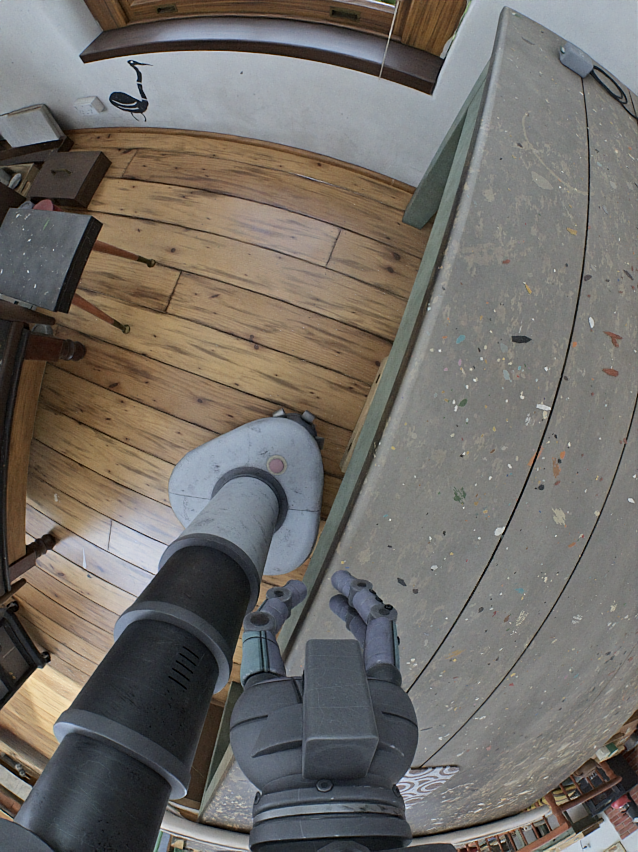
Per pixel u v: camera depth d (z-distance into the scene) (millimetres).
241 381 982
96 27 346
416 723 68
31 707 1137
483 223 227
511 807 358
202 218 921
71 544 1018
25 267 569
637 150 216
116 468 995
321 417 1002
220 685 266
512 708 287
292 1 366
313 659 65
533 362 240
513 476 249
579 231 229
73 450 982
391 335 984
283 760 52
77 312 933
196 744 171
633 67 158
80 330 941
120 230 910
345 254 953
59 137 782
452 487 248
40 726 1165
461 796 321
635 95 200
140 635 230
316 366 986
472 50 335
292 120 747
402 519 249
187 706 187
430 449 244
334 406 1000
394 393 251
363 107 625
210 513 501
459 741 290
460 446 245
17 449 720
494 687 278
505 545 256
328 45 442
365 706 51
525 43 195
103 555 1026
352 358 987
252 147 897
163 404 980
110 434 983
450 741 289
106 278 927
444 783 307
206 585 325
